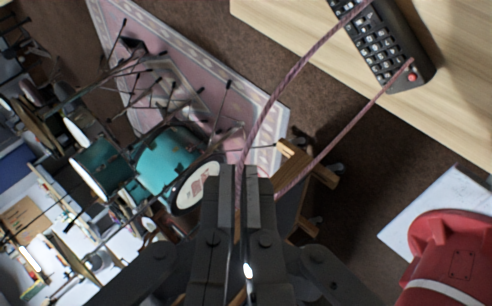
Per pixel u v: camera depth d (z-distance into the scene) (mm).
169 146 2650
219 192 166
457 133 362
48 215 6314
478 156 362
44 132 2323
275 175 1754
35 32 4435
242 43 1852
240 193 184
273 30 449
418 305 447
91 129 2514
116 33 2816
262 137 2280
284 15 421
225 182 170
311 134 1927
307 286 145
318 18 391
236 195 183
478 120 339
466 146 364
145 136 2375
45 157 6242
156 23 2305
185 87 2579
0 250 5891
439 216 496
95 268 5713
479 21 287
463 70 320
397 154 1594
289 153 1929
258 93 2016
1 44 4819
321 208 2334
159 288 144
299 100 1822
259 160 2495
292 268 145
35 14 3978
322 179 1867
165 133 2711
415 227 545
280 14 425
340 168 1873
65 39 3798
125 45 2615
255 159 2526
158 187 2637
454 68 324
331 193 2146
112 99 3970
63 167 6691
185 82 2532
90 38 3283
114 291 130
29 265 5660
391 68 342
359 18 331
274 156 2323
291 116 1949
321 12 384
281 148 1953
